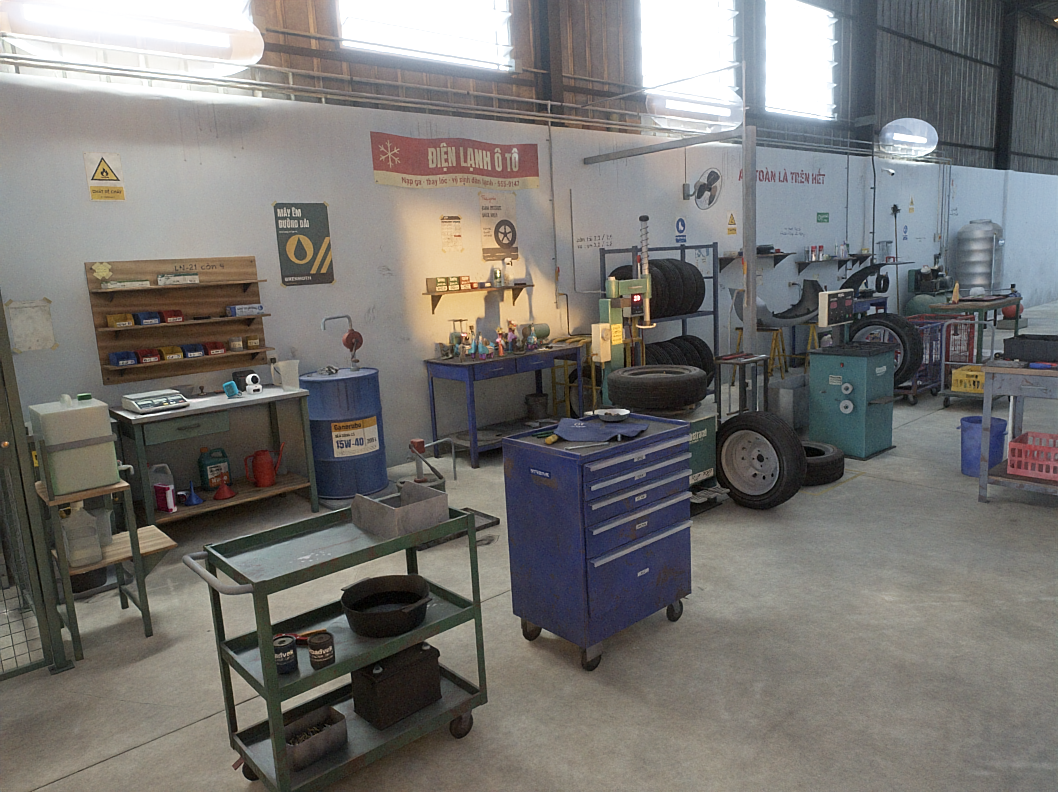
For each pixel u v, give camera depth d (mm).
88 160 4692
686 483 3286
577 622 2987
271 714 2134
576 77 7404
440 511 2502
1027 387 4408
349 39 5823
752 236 6227
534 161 7053
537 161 7077
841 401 5854
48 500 3260
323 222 5739
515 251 7006
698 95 8178
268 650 2109
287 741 2440
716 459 4960
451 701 2677
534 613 3188
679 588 3347
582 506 2884
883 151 11456
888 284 11914
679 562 3308
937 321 7892
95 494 3352
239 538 2436
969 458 5238
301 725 2473
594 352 5056
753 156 6127
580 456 2829
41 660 3262
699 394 4696
